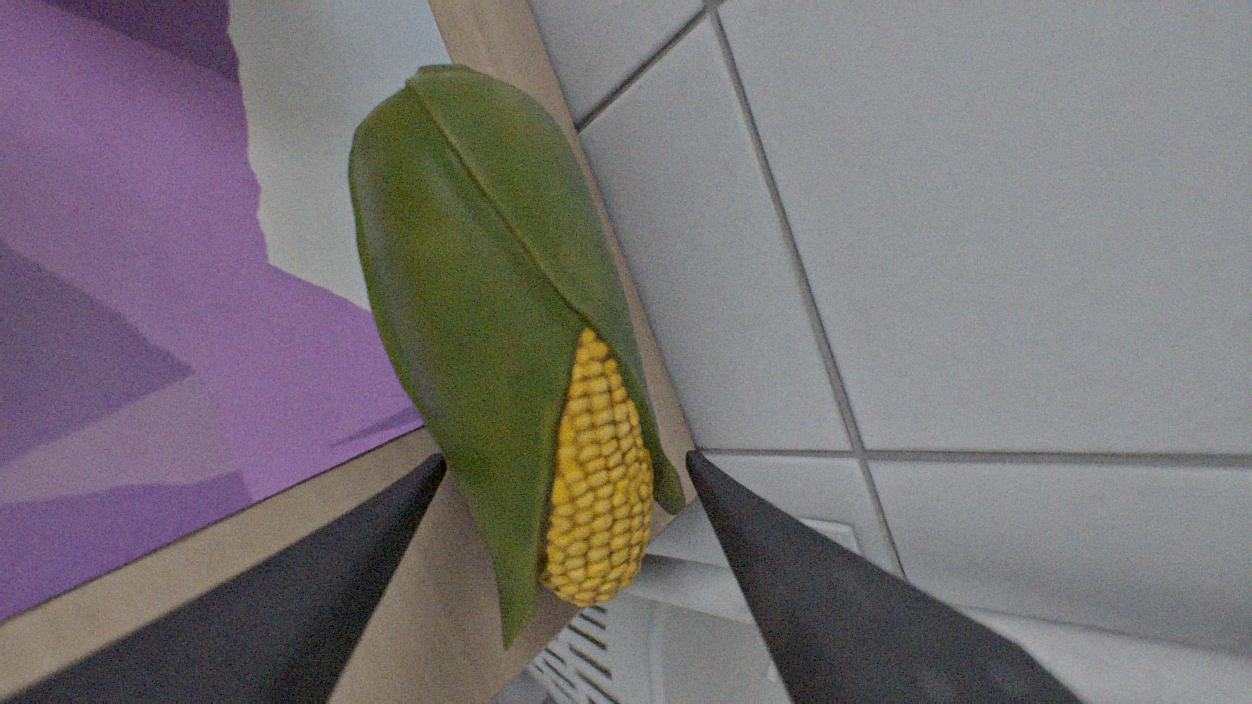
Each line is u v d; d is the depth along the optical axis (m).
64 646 0.082
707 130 0.150
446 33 0.154
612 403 0.102
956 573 0.143
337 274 0.119
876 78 0.114
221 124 0.109
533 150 0.095
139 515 0.090
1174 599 0.109
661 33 0.149
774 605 0.073
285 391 0.108
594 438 0.098
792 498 0.178
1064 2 0.089
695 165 0.157
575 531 0.099
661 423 0.190
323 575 0.070
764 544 0.083
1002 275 0.110
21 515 0.080
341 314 0.118
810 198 0.135
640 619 0.521
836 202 0.130
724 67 0.140
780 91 0.130
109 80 0.097
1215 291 0.089
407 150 0.089
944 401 0.129
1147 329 0.097
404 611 0.117
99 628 0.084
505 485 0.096
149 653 0.054
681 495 0.125
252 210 0.110
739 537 0.089
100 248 0.092
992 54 0.099
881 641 0.060
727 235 0.158
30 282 0.085
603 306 0.098
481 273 0.089
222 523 0.098
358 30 0.134
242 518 0.100
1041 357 0.110
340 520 0.085
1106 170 0.093
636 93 0.164
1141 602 0.113
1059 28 0.091
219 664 0.053
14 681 0.078
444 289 0.089
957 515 0.136
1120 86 0.088
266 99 0.115
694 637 0.511
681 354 0.192
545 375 0.092
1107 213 0.095
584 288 0.094
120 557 0.087
